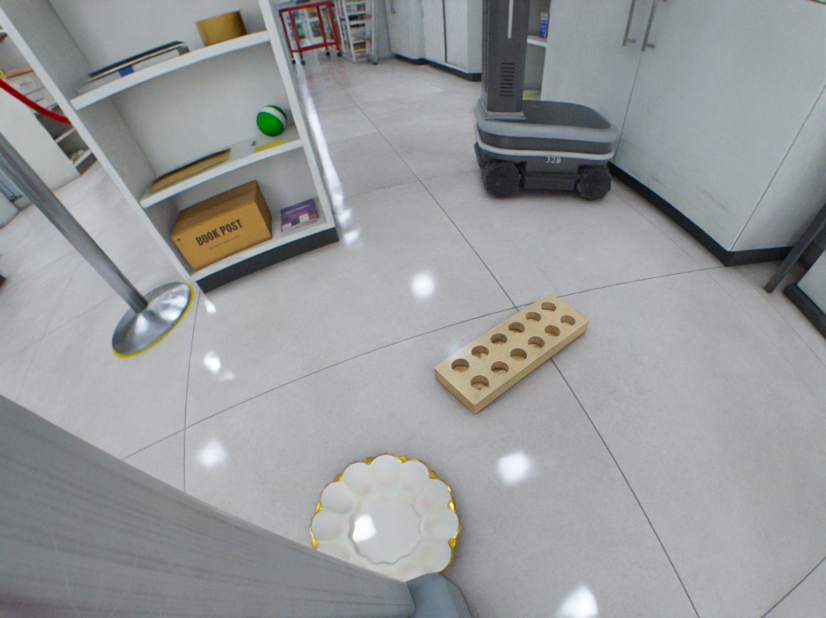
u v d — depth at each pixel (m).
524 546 0.540
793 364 0.737
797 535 0.546
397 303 0.762
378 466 0.570
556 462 0.602
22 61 1.261
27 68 1.058
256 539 0.078
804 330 0.802
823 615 0.479
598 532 0.551
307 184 0.813
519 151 0.838
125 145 0.453
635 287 0.815
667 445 0.622
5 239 1.281
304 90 2.078
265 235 0.746
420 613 0.261
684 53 0.588
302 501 0.560
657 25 0.592
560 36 0.881
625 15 0.642
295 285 0.799
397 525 0.543
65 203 1.404
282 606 0.077
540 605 0.502
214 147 0.604
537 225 0.924
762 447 0.627
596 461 0.605
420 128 1.357
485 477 0.588
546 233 0.906
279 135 0.611
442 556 0.515
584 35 0.800
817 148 0.539
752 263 0.926
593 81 0.895
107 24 0.297
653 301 0.795
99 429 0.610
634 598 0.506
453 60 1.980
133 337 0.708
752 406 0.670
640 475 0.595
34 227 1.286
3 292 0.944
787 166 0.576
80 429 0.608
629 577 0.520
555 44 0.924
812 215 0.776
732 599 0.501
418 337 0.716
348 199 1.004
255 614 0.065
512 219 0.935
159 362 0.695
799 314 0.833
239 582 0.063
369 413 0.635
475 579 0.517
